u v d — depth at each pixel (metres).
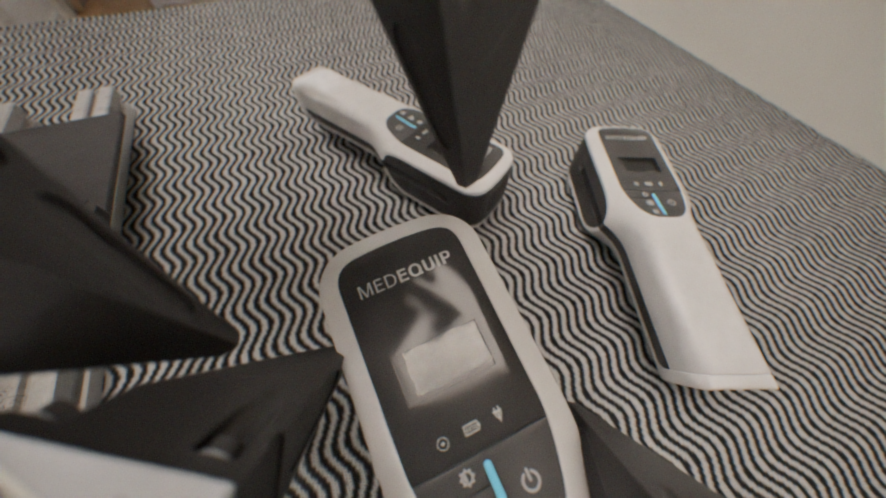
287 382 0.075
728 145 0.344
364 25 0.461
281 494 0.070
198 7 0.471
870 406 0.204
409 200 0.283
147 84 0.362
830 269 0.261
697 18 0.433
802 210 0.296
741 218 0.287
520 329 0.103
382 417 0.091
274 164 0.301
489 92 0.070
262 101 0.353
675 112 0.373
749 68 0.400
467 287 0.105
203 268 0.238
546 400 0.094
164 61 0.389
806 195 0.307
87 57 0.387
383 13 0.067
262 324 0.217
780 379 0.211
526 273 0.247
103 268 0.050
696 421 0.195
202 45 0.413
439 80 0.065
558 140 0.337
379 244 0.110
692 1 0.431
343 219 0.269
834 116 0.348
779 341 0.225
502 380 0.095
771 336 0.227
